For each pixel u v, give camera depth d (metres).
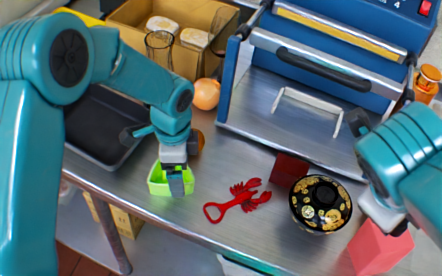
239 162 0.862
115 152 0.774
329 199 0.740
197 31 1.061
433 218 0.236
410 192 0.260
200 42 1.032
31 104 0.279
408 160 0.285
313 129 0.956
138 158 0.789
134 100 0.884
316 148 0.919
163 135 0.633
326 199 0.738
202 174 0.814
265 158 0.890
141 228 1.344
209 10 1.060
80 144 0.756
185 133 0.649
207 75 0.955
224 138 0.893
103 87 0.823
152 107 0.615
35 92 0.282
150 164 0.789
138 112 0.834
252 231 0.765
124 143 0.629
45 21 0.279
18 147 0.269
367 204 0.411
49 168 0.308
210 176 0.817
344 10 0.862
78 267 1.367
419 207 0.250
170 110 0.574
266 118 0.934
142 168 0.777
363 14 0.858
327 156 0.913
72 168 0.719
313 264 0.756
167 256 1.311
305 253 0.767
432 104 1.104
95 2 1.084
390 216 0.401
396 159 0.285
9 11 0.813
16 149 0.268
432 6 0.843
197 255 1.351
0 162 0.265
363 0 0.834
